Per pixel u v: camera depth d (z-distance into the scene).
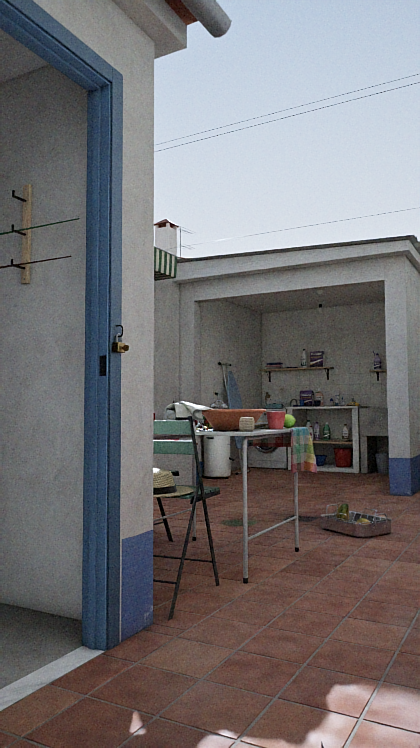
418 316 6.277
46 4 1.847
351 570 2.970
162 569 3.013
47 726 1.510
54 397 2.413
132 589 2.130
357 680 1.760
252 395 8.627
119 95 2.153
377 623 2.229
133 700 1.643
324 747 1.410
